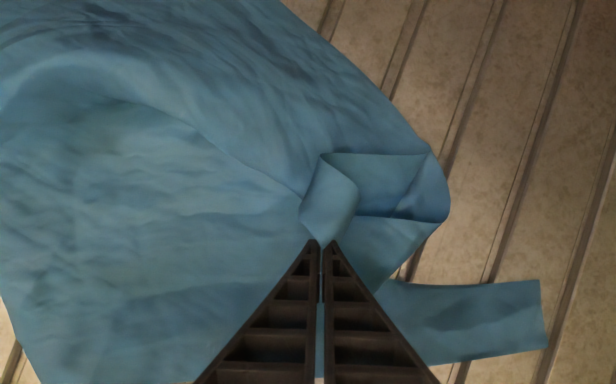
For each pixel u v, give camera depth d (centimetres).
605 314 32.0
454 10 32.9
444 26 32.7
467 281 31.5
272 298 16.5
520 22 33.1
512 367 31.3
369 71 32.2
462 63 32.6
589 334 31.8
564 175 32.5
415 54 32.5
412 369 13.9
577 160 32.6
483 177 32.1
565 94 32.9
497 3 34.4
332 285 17.1
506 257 31.8
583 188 32.5
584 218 33.6
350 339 15.0
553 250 32.1
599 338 31.8
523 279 31.8
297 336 15.0
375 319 16.2
